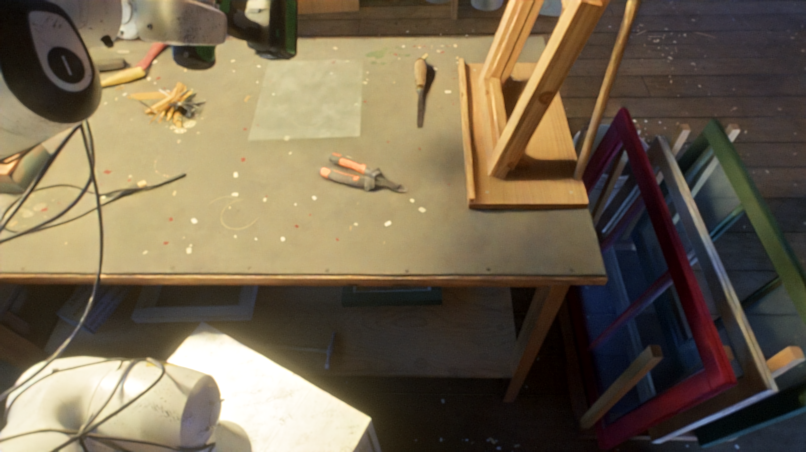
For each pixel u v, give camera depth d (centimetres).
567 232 92.0
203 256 90.7
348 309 155.7
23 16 39.8
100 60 126.8
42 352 146.2
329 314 154.8
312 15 311.5
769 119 238.9
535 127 90.3
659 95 252.5
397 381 162.8
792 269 117.4
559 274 86.5
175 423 54.6
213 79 125.2
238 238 93.1
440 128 111.2
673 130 235.8
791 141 228.9
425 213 95.8
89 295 152.2
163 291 161.6
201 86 123.5
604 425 143.5
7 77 39.4
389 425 154.1
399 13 310.2
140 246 92.6
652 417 119.6
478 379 162.5
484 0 303.6
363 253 90.2
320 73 125.6
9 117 41.6
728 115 241.3
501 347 146.4
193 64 64.1
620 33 72.1
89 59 44.3
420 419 155.0
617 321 140.4
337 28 300.9
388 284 98.1
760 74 261.3
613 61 75.7
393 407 157.5
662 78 261.3
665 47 279.1
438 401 158.4
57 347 150.2
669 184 146.9
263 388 94.4
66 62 42.4
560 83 82.3
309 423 90.1
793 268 117.3
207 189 101.3
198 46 63.5
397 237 92.3
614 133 151.7
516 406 156.7
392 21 304.2
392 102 117.5
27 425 47.4
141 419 54.2
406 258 89.3
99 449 55.8
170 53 133.2
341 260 89.4
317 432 89.1
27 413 49.7
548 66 76.8
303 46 133.6
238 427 88.5
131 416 54.3
